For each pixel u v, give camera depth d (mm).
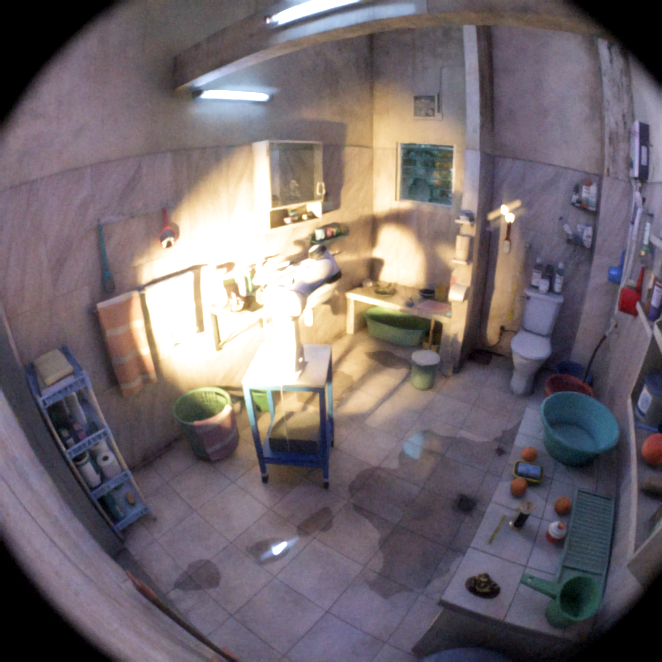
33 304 1227
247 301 2248
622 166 1748
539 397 2653
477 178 2329
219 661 646
